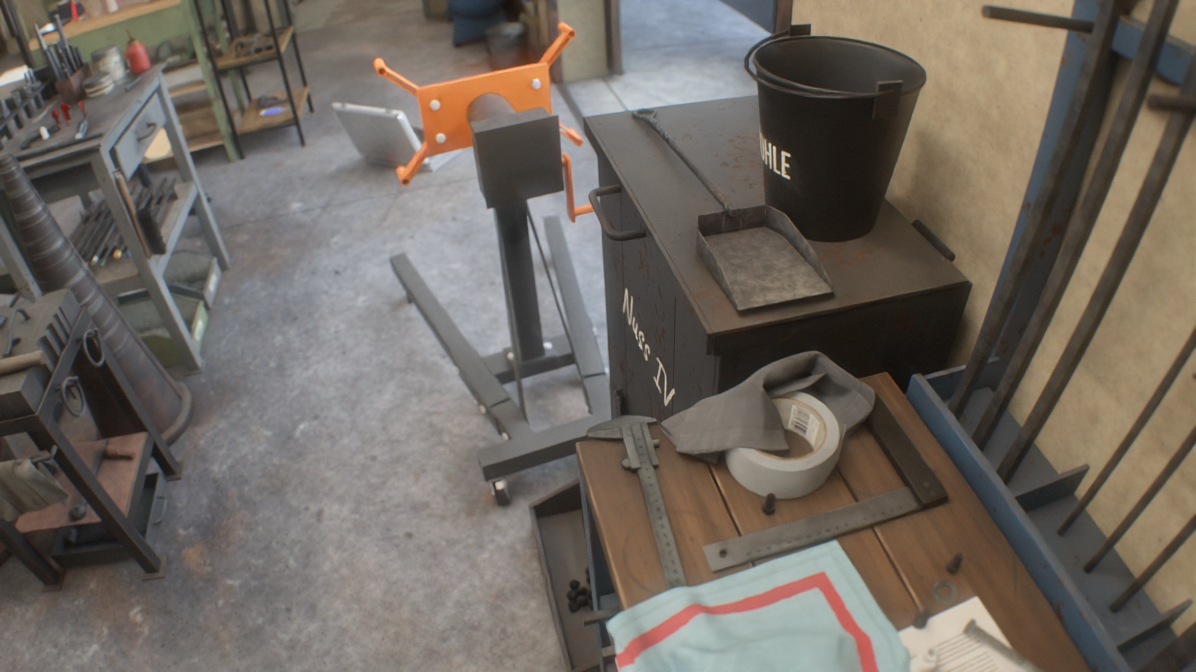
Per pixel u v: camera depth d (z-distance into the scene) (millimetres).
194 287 2587
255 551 1682
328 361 2220
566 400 2038
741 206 914
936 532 642
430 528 1727
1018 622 558
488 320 2329
